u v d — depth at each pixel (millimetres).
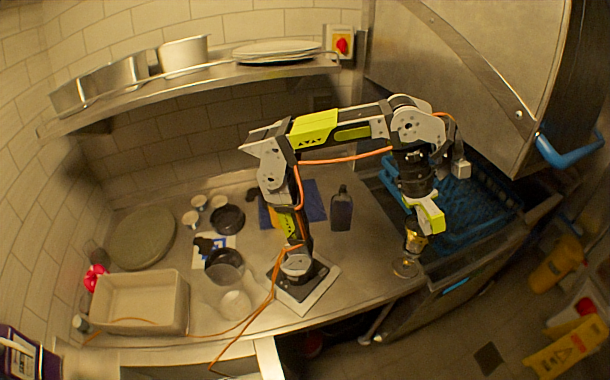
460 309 1398
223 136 896
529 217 886
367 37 727
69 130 377
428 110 376
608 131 859
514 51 289
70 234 531
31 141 357
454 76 446
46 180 435
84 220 633
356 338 1298
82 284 526
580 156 307
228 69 551
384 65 689
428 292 694
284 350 1230
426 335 1283
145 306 563
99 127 600
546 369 817
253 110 874
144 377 471
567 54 211
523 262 1636
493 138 393
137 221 807
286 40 743
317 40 777
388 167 991
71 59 447
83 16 382
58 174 503
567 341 751
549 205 947
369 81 855
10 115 243
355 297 655
